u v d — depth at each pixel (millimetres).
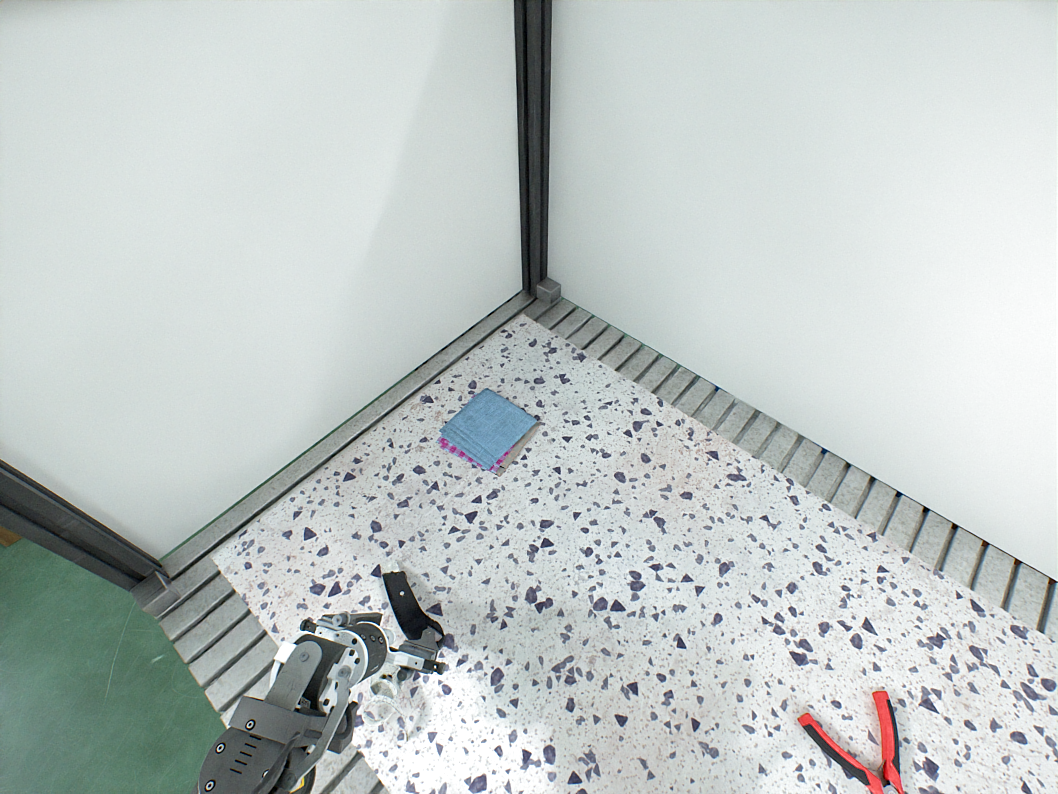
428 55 691
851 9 540
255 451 817
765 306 819
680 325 965
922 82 537
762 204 724
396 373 984
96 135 480
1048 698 674
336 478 867
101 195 505
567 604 743
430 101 730
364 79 642
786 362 855
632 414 950
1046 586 763
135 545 738
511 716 657
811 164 652
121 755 1304
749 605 742
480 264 1007
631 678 684
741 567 776
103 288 546
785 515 828
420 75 697
